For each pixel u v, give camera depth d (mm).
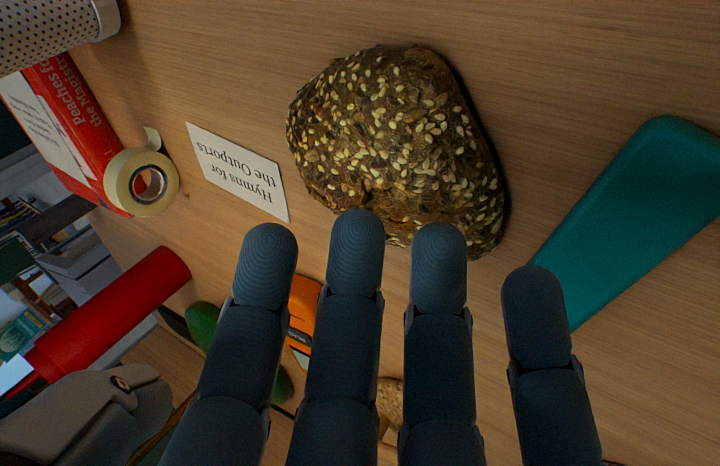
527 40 166
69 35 281
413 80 180
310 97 214
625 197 169
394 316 345
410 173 193
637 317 214
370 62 189
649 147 153
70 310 3053
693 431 238
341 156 201
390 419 441
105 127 430
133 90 366
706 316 192
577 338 246
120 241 682
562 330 91
